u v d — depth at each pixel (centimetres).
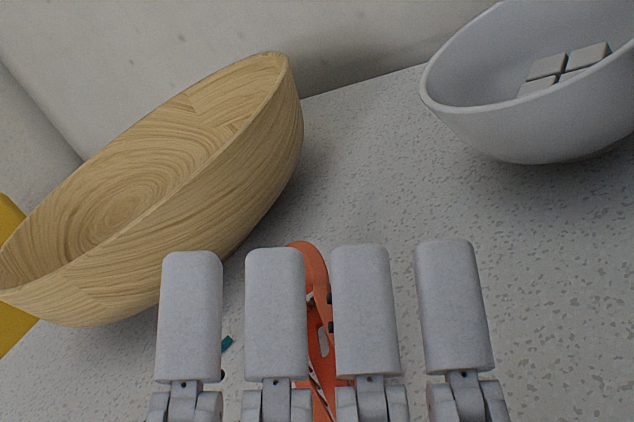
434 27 43.3
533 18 28.6
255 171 30.2
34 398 34.2
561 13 27.9
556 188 23.2
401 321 22.2
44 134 92.7
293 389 12.7
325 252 29.4
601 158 23.1
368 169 34.2
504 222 23.4
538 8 28.4
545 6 28.2
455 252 13.5
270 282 13.5
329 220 31.9
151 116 48.5
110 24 67.1
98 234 44.3
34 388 35.4
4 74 90.5
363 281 13.3
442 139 32.0
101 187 46.6
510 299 19.9
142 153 48.1
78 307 29.2
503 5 28.8
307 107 50.0
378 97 42.5
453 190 27.4
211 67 61.3
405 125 36.1
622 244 19.0
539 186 24.0
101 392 30.5
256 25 53.8
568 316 17.9
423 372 19.5
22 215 72.1
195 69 63.1
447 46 28.5
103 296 28.7
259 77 43.0
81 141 91.6
